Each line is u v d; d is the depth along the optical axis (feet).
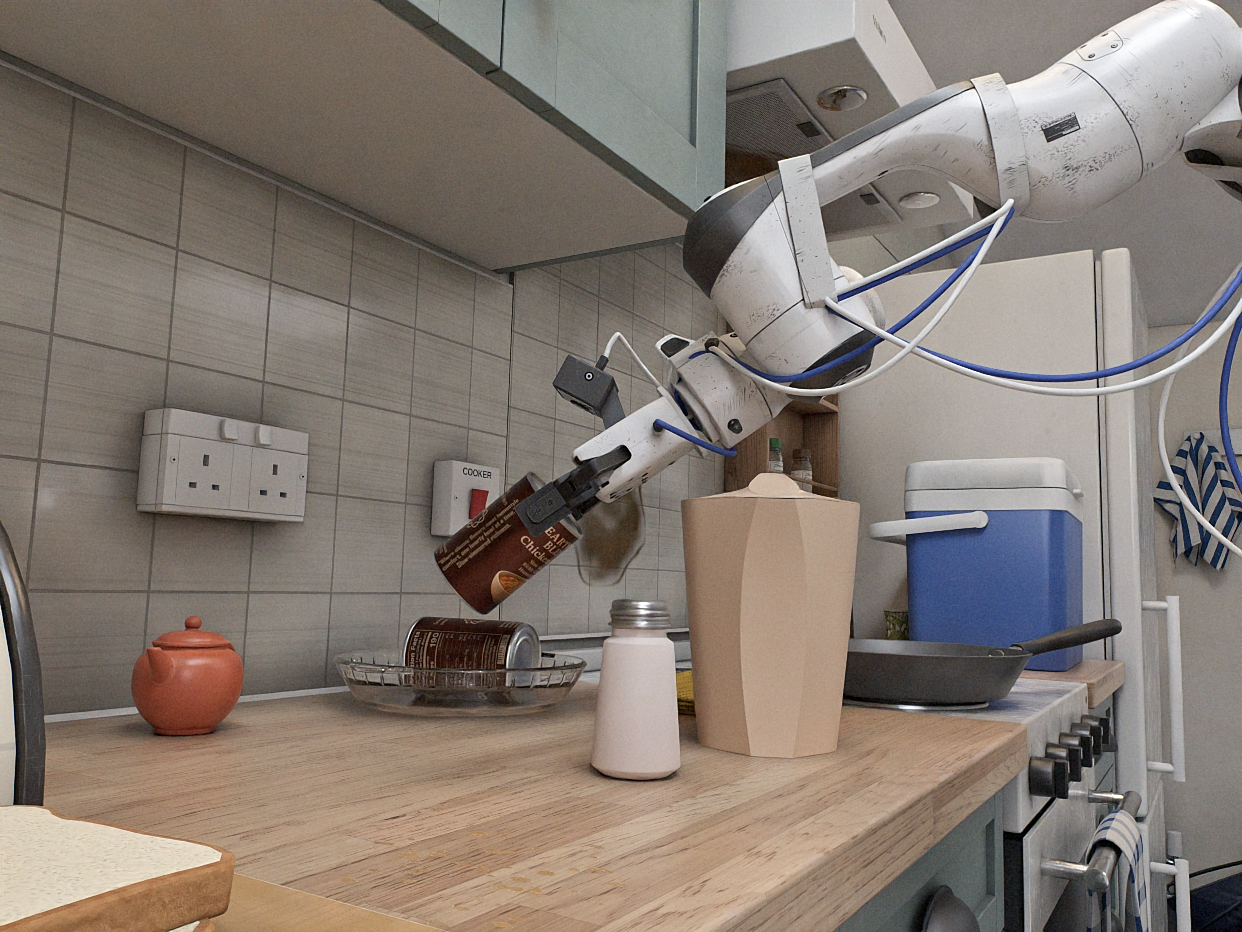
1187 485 10.718
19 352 2.429
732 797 1.823
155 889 0.749
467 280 3.907
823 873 1.450
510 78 2.506
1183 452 10.923
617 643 1.997
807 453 6.633
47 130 2.507
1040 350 6.472
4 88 2.421
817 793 1.880
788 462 6.789
